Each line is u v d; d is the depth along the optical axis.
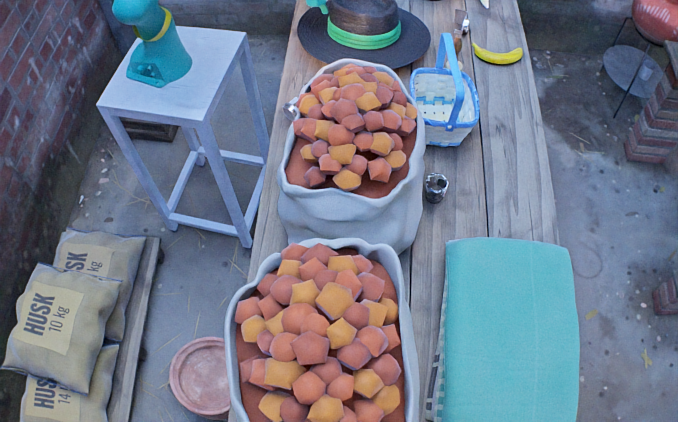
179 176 2.385
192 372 1.946
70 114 2.401
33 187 2.133
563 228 2.321
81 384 1.721
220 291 2.254
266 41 2.966
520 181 1.290
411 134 1.068
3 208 1.910
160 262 2.311
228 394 1.911
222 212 2.440
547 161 1.316
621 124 2.597
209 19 2.909
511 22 1.573
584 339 2.063
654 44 2.217
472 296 1.049
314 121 1.000
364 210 0.976
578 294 2.163
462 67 1.481
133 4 1.327
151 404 2.019
